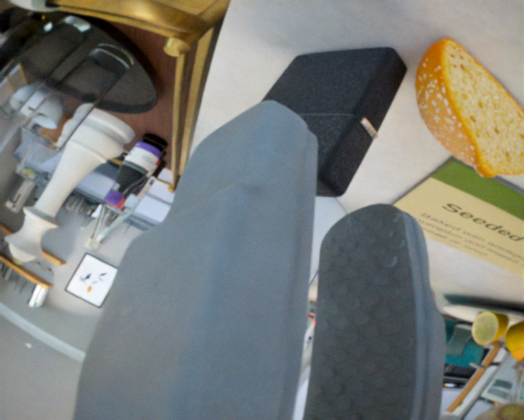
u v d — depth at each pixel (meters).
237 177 0.051
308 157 0.060
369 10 0.088
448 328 0.772
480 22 0.070
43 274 2.936
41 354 2.345
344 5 0.091
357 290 0.073
